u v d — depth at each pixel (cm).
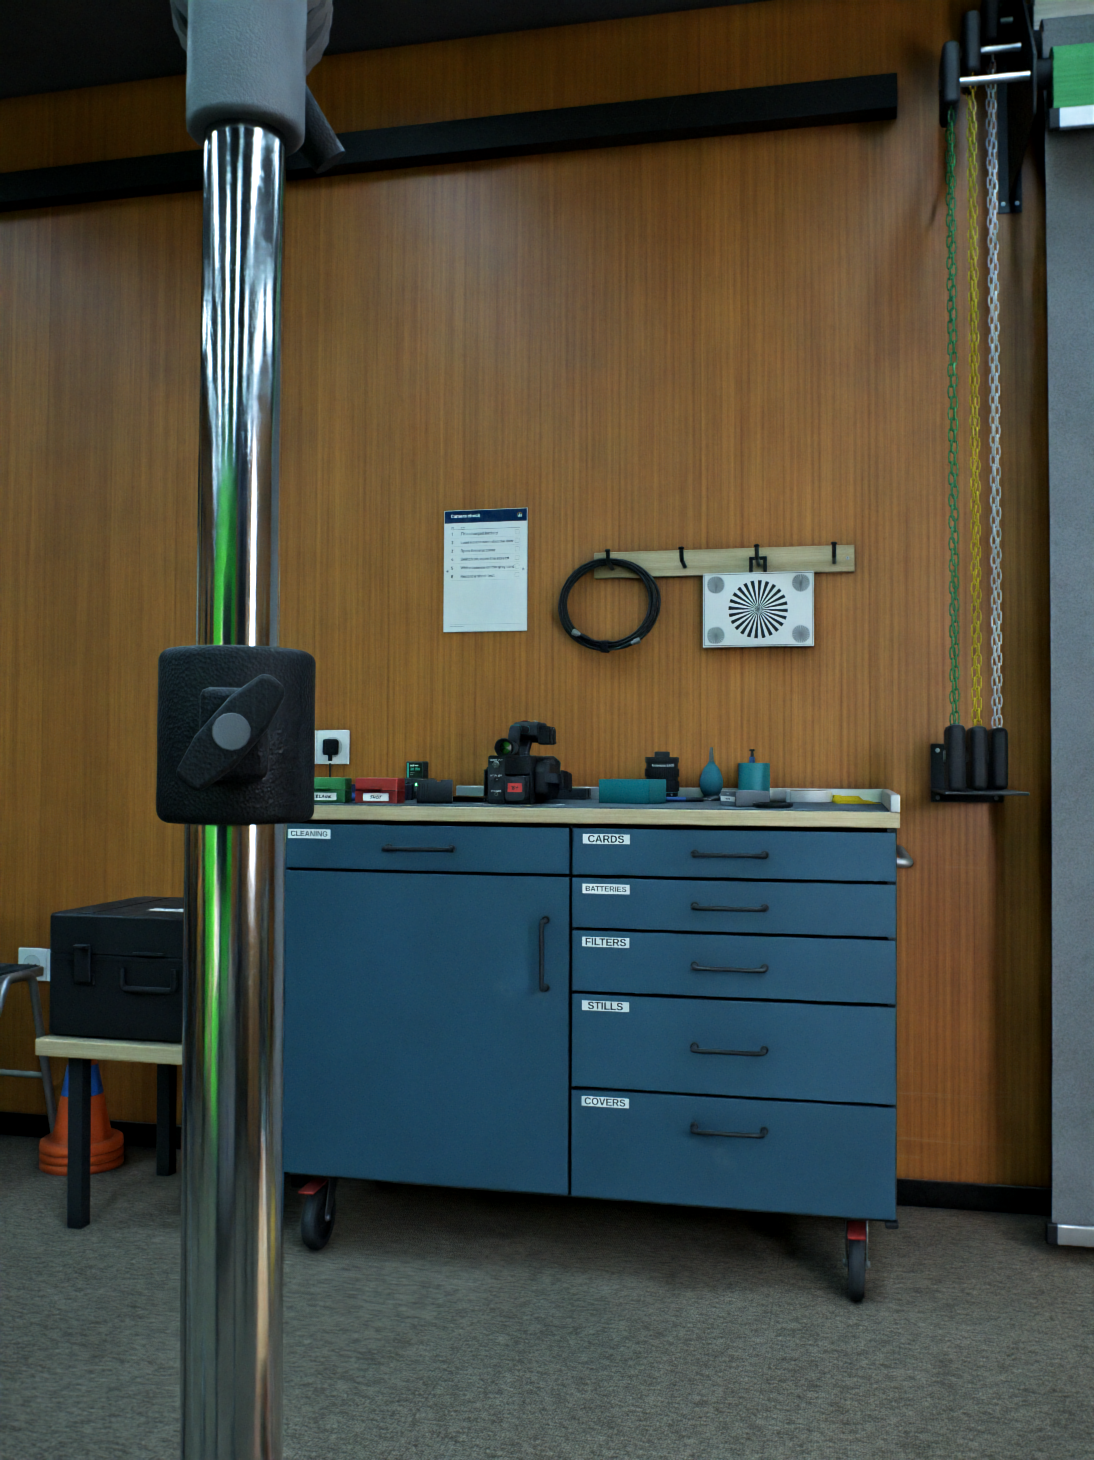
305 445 325.6
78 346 340.9
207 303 44.9
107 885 334.7
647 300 307.1
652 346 306.5
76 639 338.6
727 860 239.9
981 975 286.2
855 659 294.2
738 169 303.1
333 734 320.9
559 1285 243.2
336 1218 278.5
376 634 320.0
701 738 301.5
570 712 308.6
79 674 338.2
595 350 309.6
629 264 308.3
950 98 252.7
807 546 295.7
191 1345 43.5
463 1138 249.7
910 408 292.9
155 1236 266.8
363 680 320.5
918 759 290.5
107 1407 195.2
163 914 273.0
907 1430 189.7
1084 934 255.0
